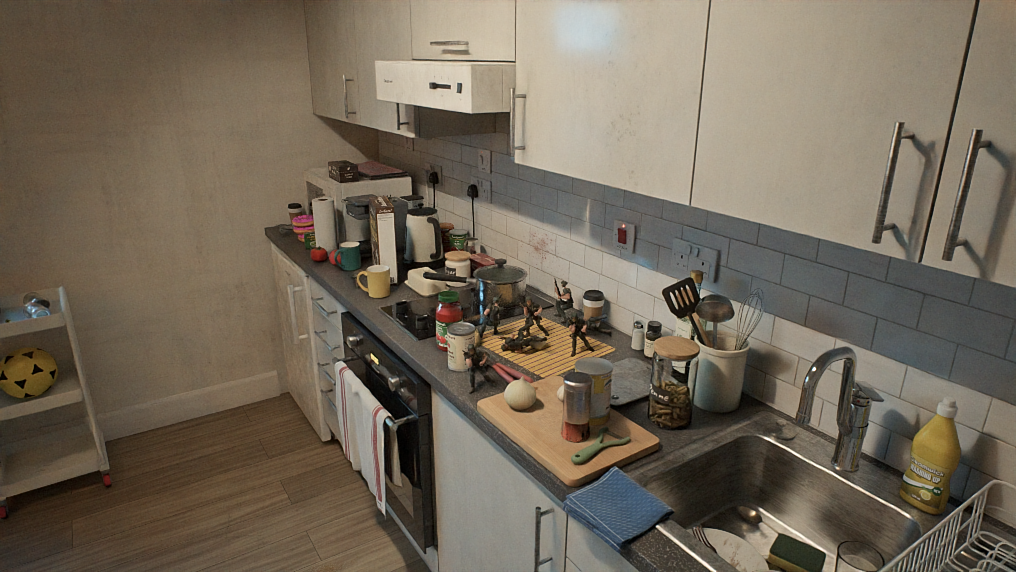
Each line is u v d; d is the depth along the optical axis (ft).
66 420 9.312
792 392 4.847
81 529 7.838
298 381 10.090
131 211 9.014
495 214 8.003
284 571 7.247
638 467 4.260
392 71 6.296
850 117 3.061
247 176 9.743
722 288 5.233
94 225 8.810
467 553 5.756
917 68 2.773
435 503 6.289
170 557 7.424
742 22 3.456
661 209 5.642
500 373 5.429
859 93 3.004
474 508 5.447
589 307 6.348
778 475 4.548
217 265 9.875
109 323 9.267
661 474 4.219
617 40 4.263
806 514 4.392
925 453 3.755
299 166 10.130
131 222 9.053
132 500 8.371
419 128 7.121
